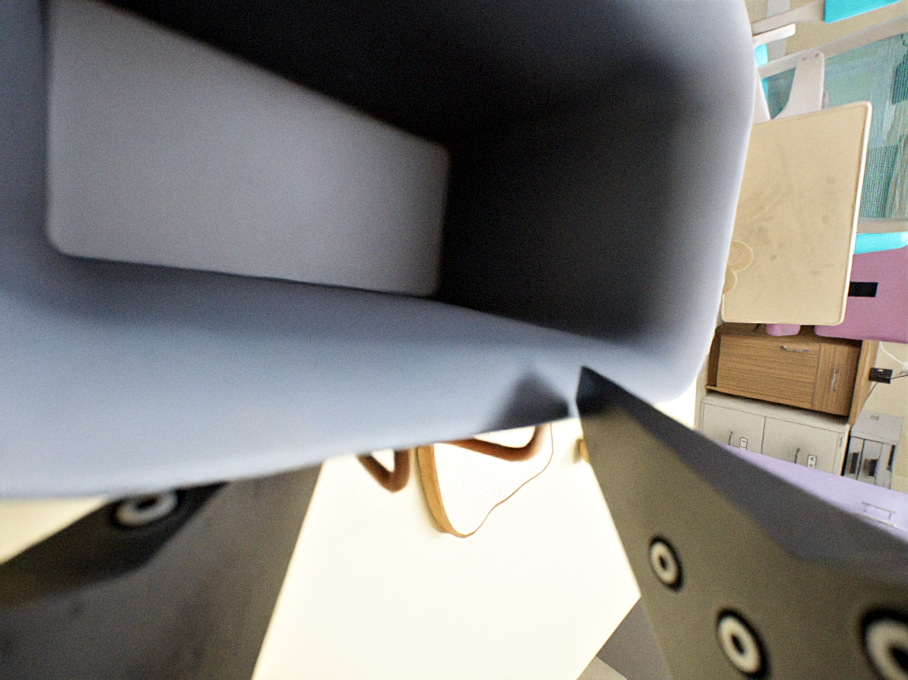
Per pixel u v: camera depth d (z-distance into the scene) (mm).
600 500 435
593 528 433
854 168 765
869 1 916
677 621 69
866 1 918
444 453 257
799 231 849
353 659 252
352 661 252
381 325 101
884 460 2332
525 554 358
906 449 2614
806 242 850
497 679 357
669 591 70
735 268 788
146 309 70
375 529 249
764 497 58
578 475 397
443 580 295
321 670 238
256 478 65
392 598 266
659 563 72
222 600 58
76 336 54
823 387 2363
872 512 1742
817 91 1016
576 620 438
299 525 82
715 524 60
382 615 262
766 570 52
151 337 60
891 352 2560
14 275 65
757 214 875
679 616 68
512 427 89
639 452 76
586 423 97
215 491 56
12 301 53
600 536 447
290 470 76
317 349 75
